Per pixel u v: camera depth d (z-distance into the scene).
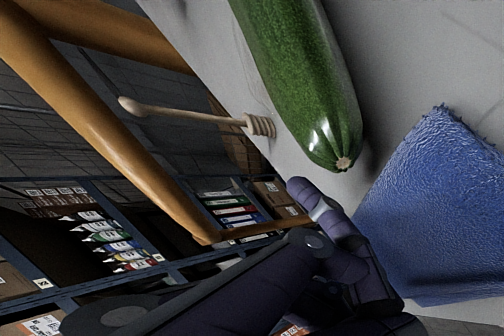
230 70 0.156
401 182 0.089
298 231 0.058
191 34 0.162
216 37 0.142
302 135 0.076
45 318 0.733
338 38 0.086
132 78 1.069
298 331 1.254
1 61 0.839
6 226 0.813
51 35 0.283
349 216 0.173
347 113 0.069
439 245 0.102
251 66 0.136
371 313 0.066
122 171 0.346
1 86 0.901
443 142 0.068
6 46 0.244
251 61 0.133
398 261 0.137
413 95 0.080
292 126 0.077
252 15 0.063
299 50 0.062
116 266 1.171
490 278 0.091
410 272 0.135
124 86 1.086
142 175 0.357
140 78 1.083
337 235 0.096
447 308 0.159
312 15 0.063
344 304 0.109
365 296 0.071
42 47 0.262
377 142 0.105
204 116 0.133
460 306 0.146
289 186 0.096
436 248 0.105
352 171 0.133
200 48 0.166
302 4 0.062
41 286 0.738
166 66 0.368
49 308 0.984
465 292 0.115
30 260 0.748
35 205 0.878
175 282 0.990
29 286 0.735
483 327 1.137
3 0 0.241
